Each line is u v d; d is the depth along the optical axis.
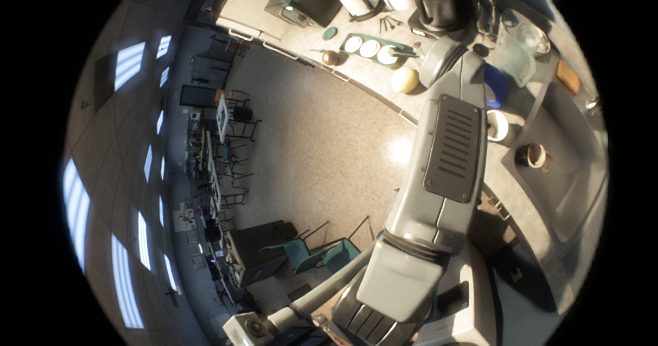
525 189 0.232
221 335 2.792
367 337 0.108
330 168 1.847
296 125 2.210
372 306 0.118
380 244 0.114
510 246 0.665
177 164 6.383
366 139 1.554
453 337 0.273
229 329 0.147
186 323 1.645
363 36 0.507
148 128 2.306
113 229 0.545
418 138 0.131
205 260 4.868
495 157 0.298
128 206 1.115
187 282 3.581
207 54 4.259
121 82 0.581
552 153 0.215
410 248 0.104
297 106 2.195
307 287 2.252
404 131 1.316
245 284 2.231
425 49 0.217
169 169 6.094
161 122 3.812
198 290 3.676
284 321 0.239
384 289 0.110
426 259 0.096
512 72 0.219
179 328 1.122
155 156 3.306
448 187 0.107
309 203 2.090
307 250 1.508
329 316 0.950
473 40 0.277
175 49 2.855
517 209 0.247
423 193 0.113
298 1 0.457
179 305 1.942
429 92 0.128
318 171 1.966
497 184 0.295
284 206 2.466
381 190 1.475
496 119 0.257
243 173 3.592
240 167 3.730
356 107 1.605
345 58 0.590
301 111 2.140
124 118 0.935
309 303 0.305
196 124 5.752
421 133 0.124
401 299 0.100
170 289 1.921
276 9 0.562
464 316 0.324
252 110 3.236
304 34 0.759
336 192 1.805
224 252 1.975
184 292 3.124
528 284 0.276
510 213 0.262
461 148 0.108
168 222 4.549
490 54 0.254
